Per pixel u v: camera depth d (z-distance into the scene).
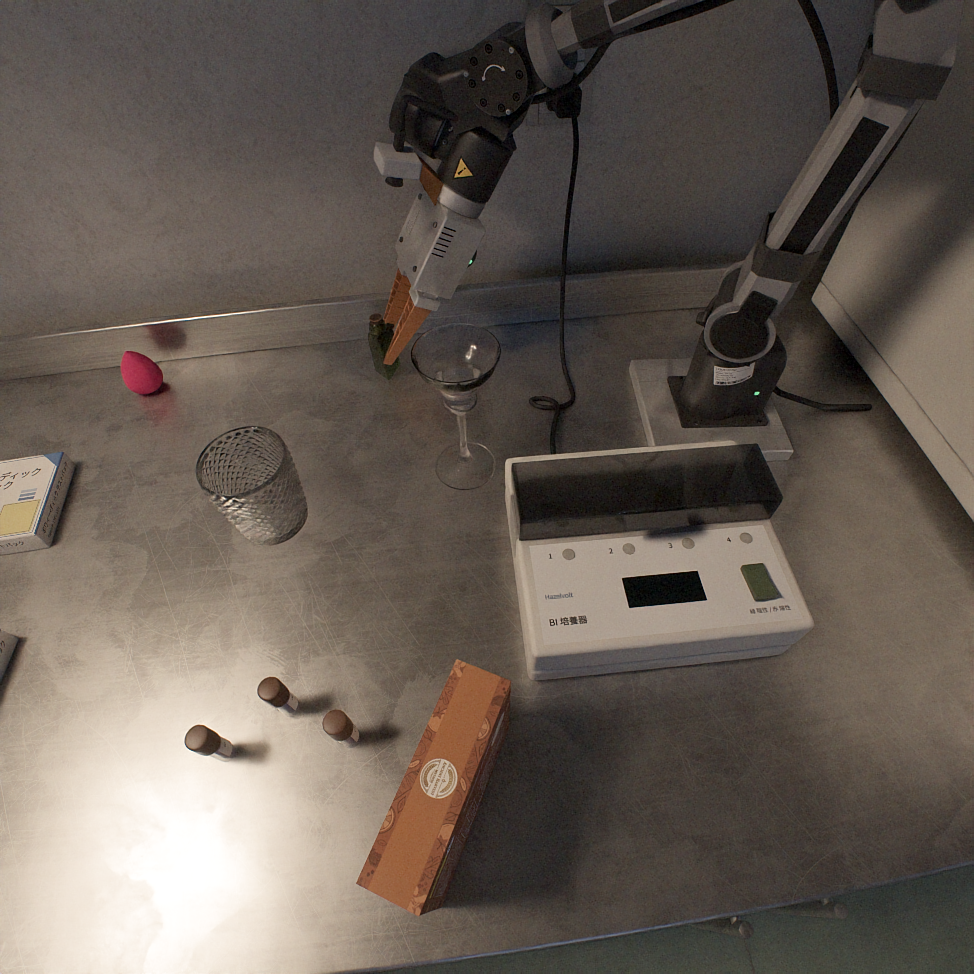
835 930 1.008
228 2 0.482
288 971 0.356
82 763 0.435
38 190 0.586
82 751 0.440
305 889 0.384
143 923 0.372
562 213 0.689
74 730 0.450
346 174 0.621
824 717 0.443
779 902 0.372
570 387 0.662
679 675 0.467
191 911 0.377
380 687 0.468
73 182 0.586
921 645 0.475
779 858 0.387
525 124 0.601
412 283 0.563
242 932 0.369
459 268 0.562
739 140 0.638
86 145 0.559
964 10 0.453
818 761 0.424
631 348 0.709
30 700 0.465
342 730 0.394
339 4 0.495
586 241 0.724
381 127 0.586
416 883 0.281
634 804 0.412
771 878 0.380
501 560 0.536
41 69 0.499
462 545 0.547
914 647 0.474
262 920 0.374
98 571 0.538
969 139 0.472
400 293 0.629
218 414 0.659
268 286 0.721
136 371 0.648
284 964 0.359
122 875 0.389
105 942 0.365
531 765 0.430
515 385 0.674
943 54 0.318
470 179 0.507
